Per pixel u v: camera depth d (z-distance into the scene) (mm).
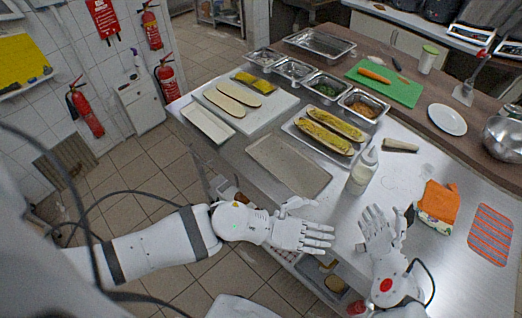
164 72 1996
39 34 1223
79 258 314
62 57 1394
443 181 757
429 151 847
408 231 658
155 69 1958
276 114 967
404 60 1222
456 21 1572
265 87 1044
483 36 1433
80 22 1353
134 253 364
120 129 2134
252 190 844
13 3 1048
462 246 601
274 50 1220
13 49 1168
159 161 2030
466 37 1495
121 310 122
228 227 448
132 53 1802
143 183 1895
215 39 3490
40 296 73
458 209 658
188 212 430
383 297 354
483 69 1831
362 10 1984
